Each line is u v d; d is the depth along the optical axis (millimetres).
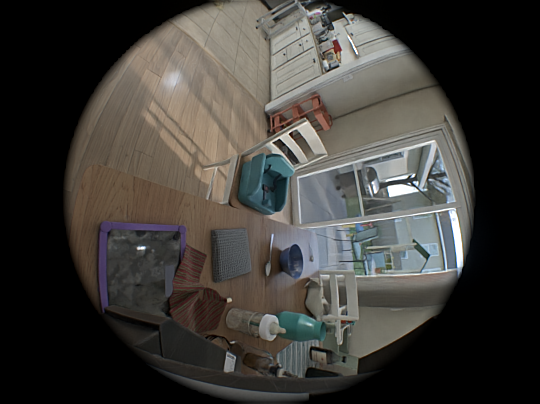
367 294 1747
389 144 2118
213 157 1587
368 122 2337
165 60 1306
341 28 3077
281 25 3142
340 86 2115
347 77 1981
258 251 682
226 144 1759
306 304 901
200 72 1624
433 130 1823
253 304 604
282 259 754
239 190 1094
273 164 1169
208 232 514
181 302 381
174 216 439
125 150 995
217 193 1549
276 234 808
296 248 833
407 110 2058
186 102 1436
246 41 2527
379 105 2297
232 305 530
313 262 1092
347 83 2066
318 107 2082
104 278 279
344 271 1309
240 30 2443
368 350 1649
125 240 325
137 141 1064
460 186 1558
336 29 3148
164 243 390
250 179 1073
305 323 606
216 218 548
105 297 271
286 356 688
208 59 1747
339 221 2260
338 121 2616
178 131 1334
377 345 1617
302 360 785
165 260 384
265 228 750
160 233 387
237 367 98
